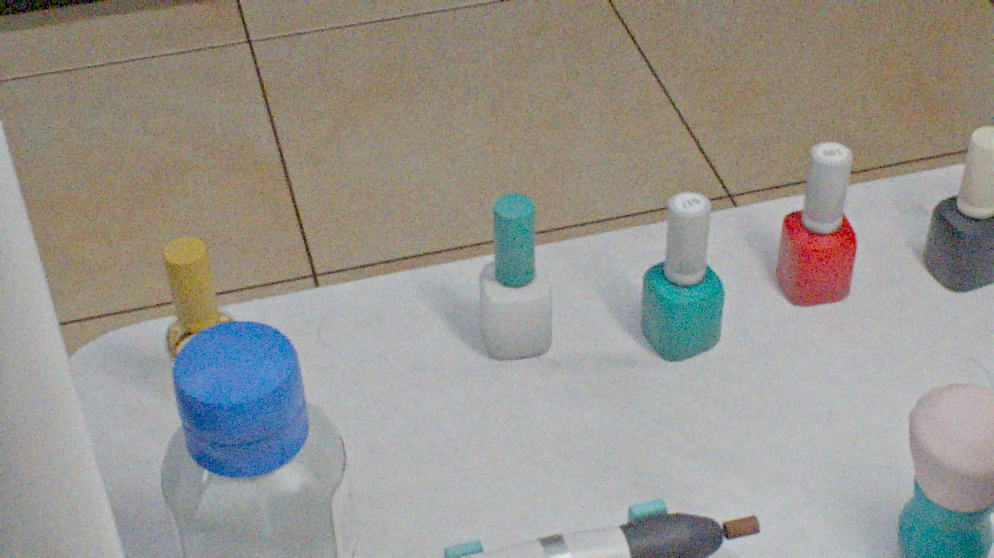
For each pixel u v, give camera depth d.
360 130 2.103
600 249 0.742
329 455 0.559
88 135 2.106
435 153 2.061
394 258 1.905
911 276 0.723
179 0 2.360
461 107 2.138
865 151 2.046
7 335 0.114
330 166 2.045
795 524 0.615
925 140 2.061
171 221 1.966
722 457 0.642
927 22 2.273
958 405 0.555
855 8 2.306
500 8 2.326
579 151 2.058
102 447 0.653
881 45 2.231
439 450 0.648
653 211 1.964
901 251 0.737
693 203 0.646
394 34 2.279
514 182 2.012
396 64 2.220
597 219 1.953
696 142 2.070
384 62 2.225
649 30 2.273
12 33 2.299
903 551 0.597
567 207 1.971
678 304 0.662
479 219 1.957
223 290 1.867
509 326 0.672
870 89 2.150
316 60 2.232
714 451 0.645
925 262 0.725
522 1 2.339
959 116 2.099
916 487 0.579
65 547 0.129
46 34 2.295
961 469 0.545
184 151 2.075
